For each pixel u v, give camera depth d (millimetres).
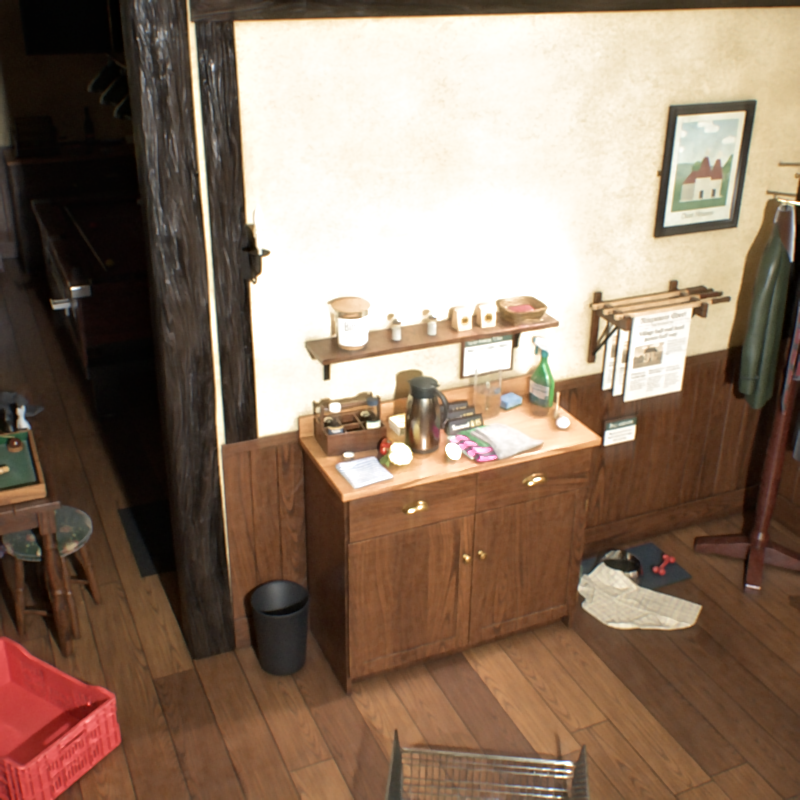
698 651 4055
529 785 3416
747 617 4258
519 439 3667
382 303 3690
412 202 3579
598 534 4640
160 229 3221
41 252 8055
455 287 3795
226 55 3098
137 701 3747
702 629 4181
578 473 3815
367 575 3585
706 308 4069
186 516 3686
